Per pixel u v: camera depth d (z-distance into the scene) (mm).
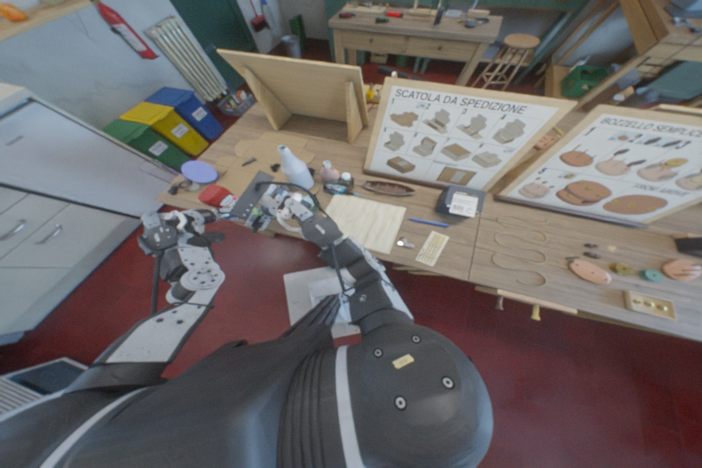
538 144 723
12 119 827
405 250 571
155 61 1526
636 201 527
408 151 588
